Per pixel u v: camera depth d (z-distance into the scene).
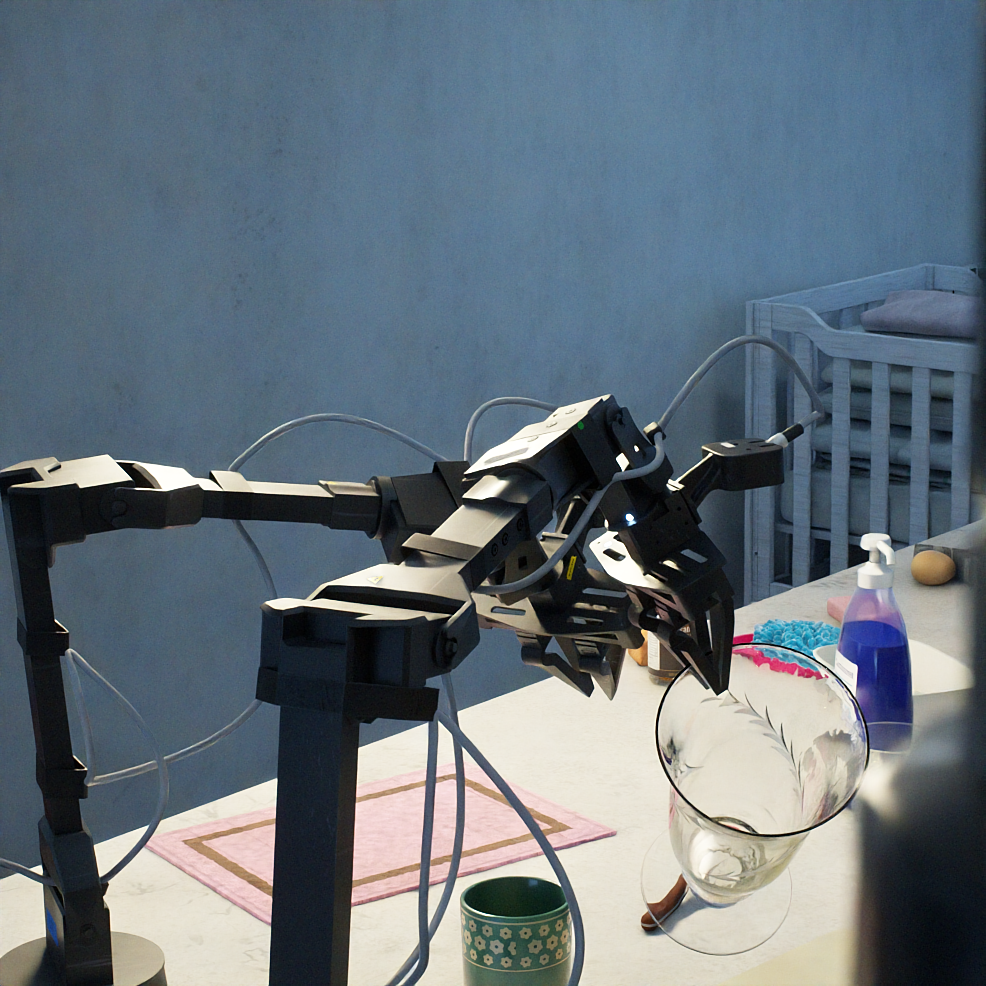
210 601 4.635
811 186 5.929
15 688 4.314
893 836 0.068
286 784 1.400
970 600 0.069
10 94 4.134
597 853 2.242
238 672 4.715
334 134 4.712
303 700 1.388
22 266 4.201
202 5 4.422
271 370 4.672
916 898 0.065
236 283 4.575
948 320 5.444
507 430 5.210
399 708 1.384
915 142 6.248
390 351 4.909
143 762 4.563
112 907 2.140
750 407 5.662
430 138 4.913
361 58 4.739
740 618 2.974
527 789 2.398
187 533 4.568
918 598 3.046
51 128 4.208
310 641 1.410
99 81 4.271
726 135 5.647
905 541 5.504
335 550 4.869
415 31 4.839
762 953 2.022
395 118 4.830
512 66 5.066
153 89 4.364
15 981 1.795
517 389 5.216
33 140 4.183
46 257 4.237
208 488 1.765
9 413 4.223
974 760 0.069
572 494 1.624
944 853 0.065
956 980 0.064
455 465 1.849
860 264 6.135
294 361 4.714
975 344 0.067
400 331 4.923
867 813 0.070
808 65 5.852
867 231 6.138
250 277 4.599
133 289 4.391
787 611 3.000
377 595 1.469
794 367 1.722
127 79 4.317
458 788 1.595
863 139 6.069
